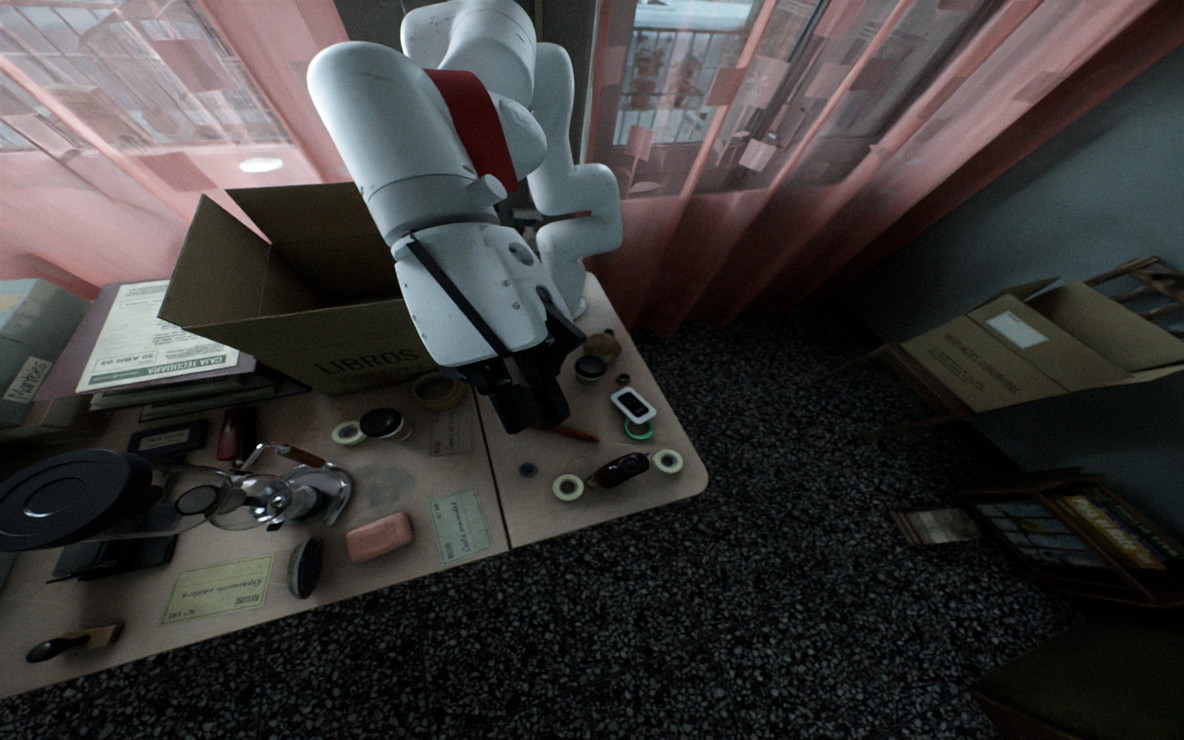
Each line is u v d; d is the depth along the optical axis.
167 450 0.626
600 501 0.650
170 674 0.954
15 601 0.502
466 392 0.759
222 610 0.514
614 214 0.671
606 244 0.699
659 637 1.089
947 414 1.219
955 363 1.180
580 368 0.702
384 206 0.205
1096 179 1.098
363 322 0.512
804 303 2.012
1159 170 0.997
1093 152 1.089
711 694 1.021
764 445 1.504
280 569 0.549
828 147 1.164
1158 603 0.984
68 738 0.873
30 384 0.581
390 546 0.559
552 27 0.675
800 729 0.993
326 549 0.570
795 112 1.007
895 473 1.478
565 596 1.131
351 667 0.991
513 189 0.265
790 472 1.442
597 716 0.974
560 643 1.060
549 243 0.658
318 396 0.725
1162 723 0.769
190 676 0.954
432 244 0.214
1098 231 1.122
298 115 0.565
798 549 1.271
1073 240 1.173
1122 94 1.017
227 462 0.635
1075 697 0.882
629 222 1.002
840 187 1.057
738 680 1.044
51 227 0.615
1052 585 1.195
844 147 1.182
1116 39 0.887
